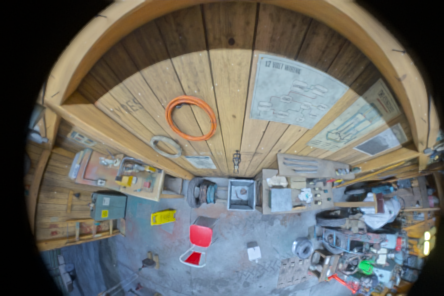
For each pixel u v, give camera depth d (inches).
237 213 71.88
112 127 11.95
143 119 14.86
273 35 3.65
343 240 39.67
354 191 59.22
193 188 52.15
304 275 50.65
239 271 55.95
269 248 62.59
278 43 4.37
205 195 62.15
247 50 5.69
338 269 32.76
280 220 69.93
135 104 10.54
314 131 17.56
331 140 18.68
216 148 30.70
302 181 43.46
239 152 33.10
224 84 10.42
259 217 70.96
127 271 41.67
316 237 61.36
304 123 15.93
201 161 42.48
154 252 56.37
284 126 18.27
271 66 7.19
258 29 3.31
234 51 5.88
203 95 12.15
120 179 25.14
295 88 9.35
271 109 14.28
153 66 5.77
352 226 41.81
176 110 14.53
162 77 7.73
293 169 29.25
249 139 24.87
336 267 35.81
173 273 51.30
